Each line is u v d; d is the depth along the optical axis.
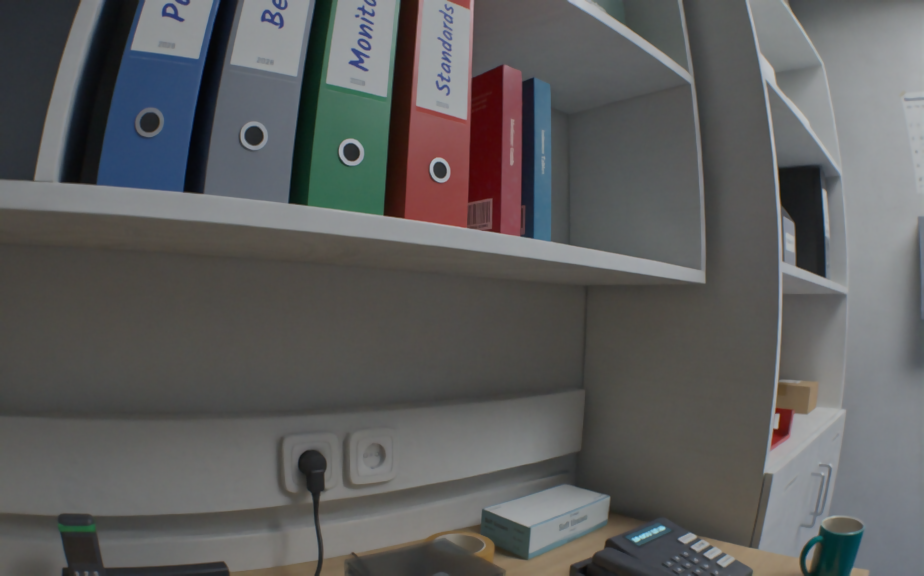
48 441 0.479
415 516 0.842
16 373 0.489
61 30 0.495
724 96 0.856
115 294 0.582
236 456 0.638
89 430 0.516
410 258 0.640
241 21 0.391
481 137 0.674
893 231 1.492
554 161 1.069
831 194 1.295
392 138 0.526
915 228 1.406
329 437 0.710
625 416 1.028
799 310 1.391
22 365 0.495
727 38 0.836
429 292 0.883
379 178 0.482
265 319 0.715
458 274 0.900
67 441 0.496
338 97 0.454
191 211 0.370
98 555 0.432
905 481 1.359
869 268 1.587
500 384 0.980
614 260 0.683
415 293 0.867
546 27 0.724
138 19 0.333
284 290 0.732
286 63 0.421
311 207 0.433
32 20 0.461
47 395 0.517
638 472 0.990
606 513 0.907
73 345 0.544
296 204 0.464
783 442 0.951
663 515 0.930
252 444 0.653
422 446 0.818
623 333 1.045
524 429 0.953
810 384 1.256
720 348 0.869
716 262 0.882
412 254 0.592
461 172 0.540
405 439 0.799
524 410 0.952
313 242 0.501
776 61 1.343
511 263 0.657
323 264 0.769
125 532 0.571
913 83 1.332
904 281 1.454
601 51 0.783
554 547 0.813
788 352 1.415
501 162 0.643
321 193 0.448
